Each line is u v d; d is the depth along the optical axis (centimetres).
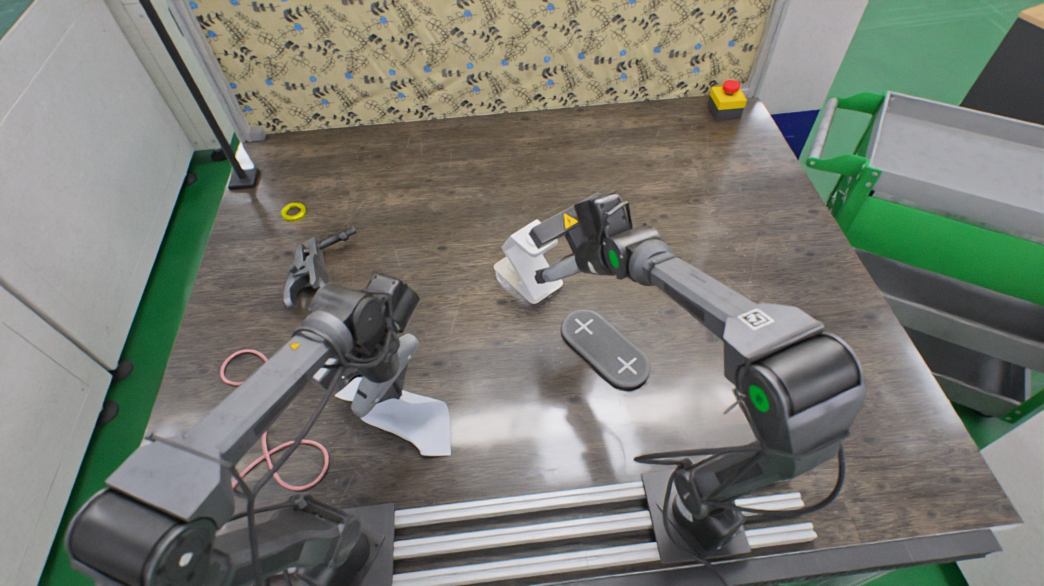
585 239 83.7
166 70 222.0
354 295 60.6
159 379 190.6
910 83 284.7
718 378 97.5
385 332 67.3
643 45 136.0
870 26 319.8
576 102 146.5
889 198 133.9
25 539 140.6
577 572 79.4
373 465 89.7
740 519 72.6
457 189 129.0
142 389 188.4
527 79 139.8
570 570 79.0
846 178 159.8
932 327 154.1
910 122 148.8
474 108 144.6
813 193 125.1
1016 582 123.3
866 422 91.9
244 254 118.4
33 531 143.2
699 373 98.2
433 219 123.3
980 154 140.2
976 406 167.0
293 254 118.0
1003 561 126.0
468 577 77.5
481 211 124.4
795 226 119.1
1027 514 118.5
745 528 82.4
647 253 64.9
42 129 162.9
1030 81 166.8
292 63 130.0
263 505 86.2
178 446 45.5
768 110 184.8
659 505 81.7
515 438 91.8
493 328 105.2
